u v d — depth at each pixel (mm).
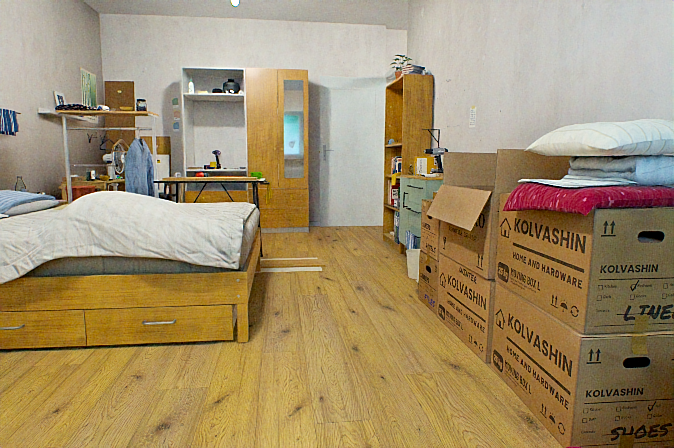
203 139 5726
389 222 4913
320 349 2068
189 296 2062
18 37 3654
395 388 1712
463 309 2143
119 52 5440
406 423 1480
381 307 2674
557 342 1383
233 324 2217
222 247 1996
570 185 1342
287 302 2759
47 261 1986
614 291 1269
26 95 3778
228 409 1557
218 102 5687
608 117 1903
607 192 1220
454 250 2239
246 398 1632
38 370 1825
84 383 1724
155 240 1929
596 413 1302
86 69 4989
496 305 1845
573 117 2135
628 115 1791
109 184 5526
